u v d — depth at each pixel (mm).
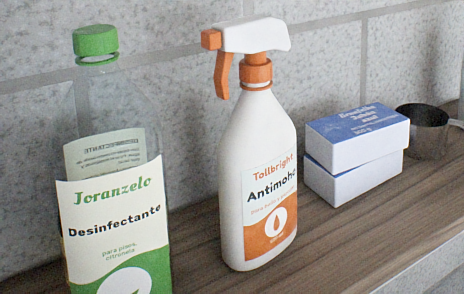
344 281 420
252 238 424
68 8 423
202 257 452
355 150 525
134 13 459
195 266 441
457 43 789
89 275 327
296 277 426
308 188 560
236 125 414
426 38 737
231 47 386
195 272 434
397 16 687
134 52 466
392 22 683
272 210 433
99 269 328
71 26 427
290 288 413
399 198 537
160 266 353
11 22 398
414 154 618
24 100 415
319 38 605
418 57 734
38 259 447
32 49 412
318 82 618
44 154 433
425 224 493
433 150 610
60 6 419
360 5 639
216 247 465
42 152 432
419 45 730
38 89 420
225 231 428
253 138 410
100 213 320
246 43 397
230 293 409
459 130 696
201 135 528
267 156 418
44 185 438
